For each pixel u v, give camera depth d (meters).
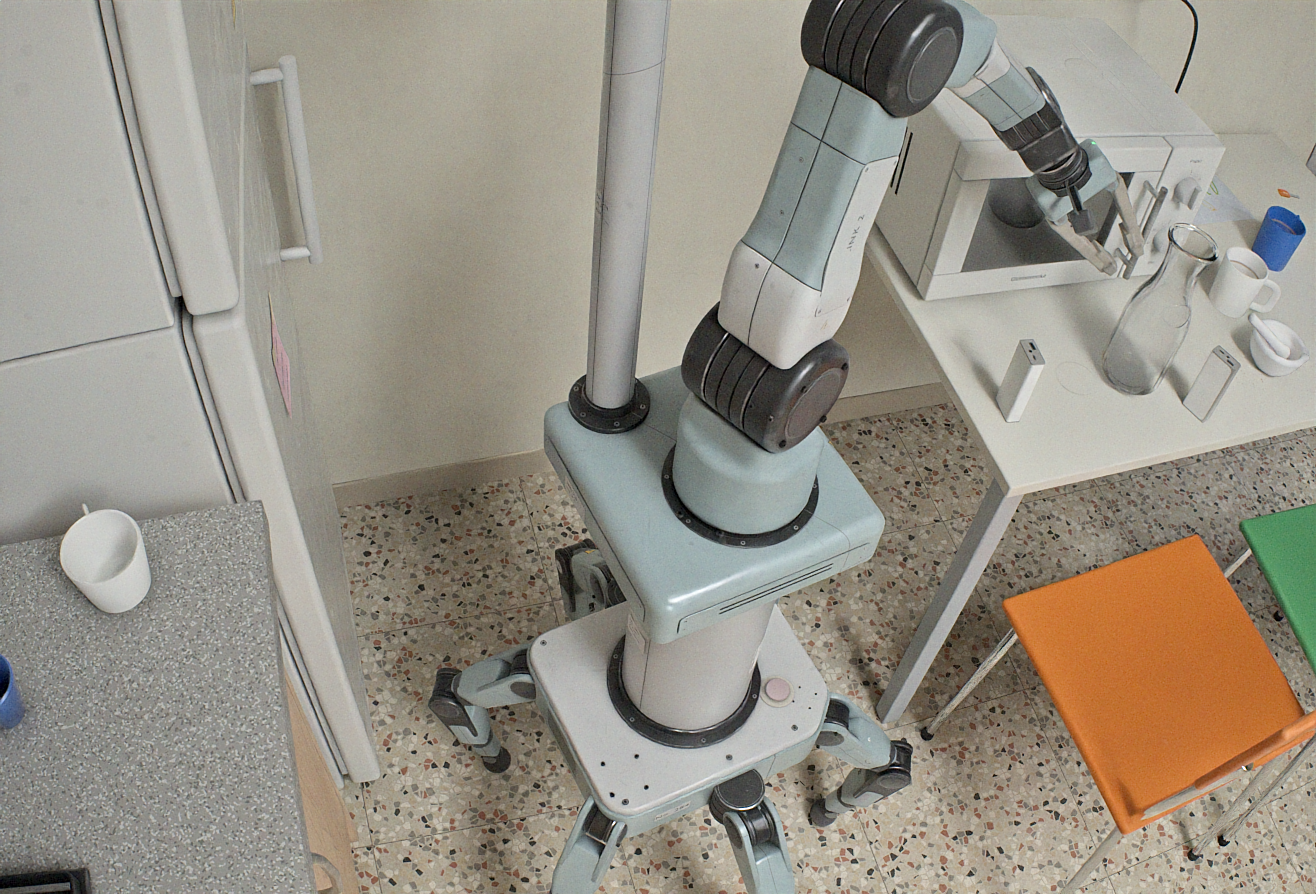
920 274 1.516
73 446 1.004
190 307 0.927
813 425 1.056
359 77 1.447
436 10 1.401
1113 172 1.177
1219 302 1.586
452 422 2.055
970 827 1.819
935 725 1.876
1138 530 2.254
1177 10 1.707
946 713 1.832
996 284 1.526
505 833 1.764
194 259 0.887
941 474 2.309
